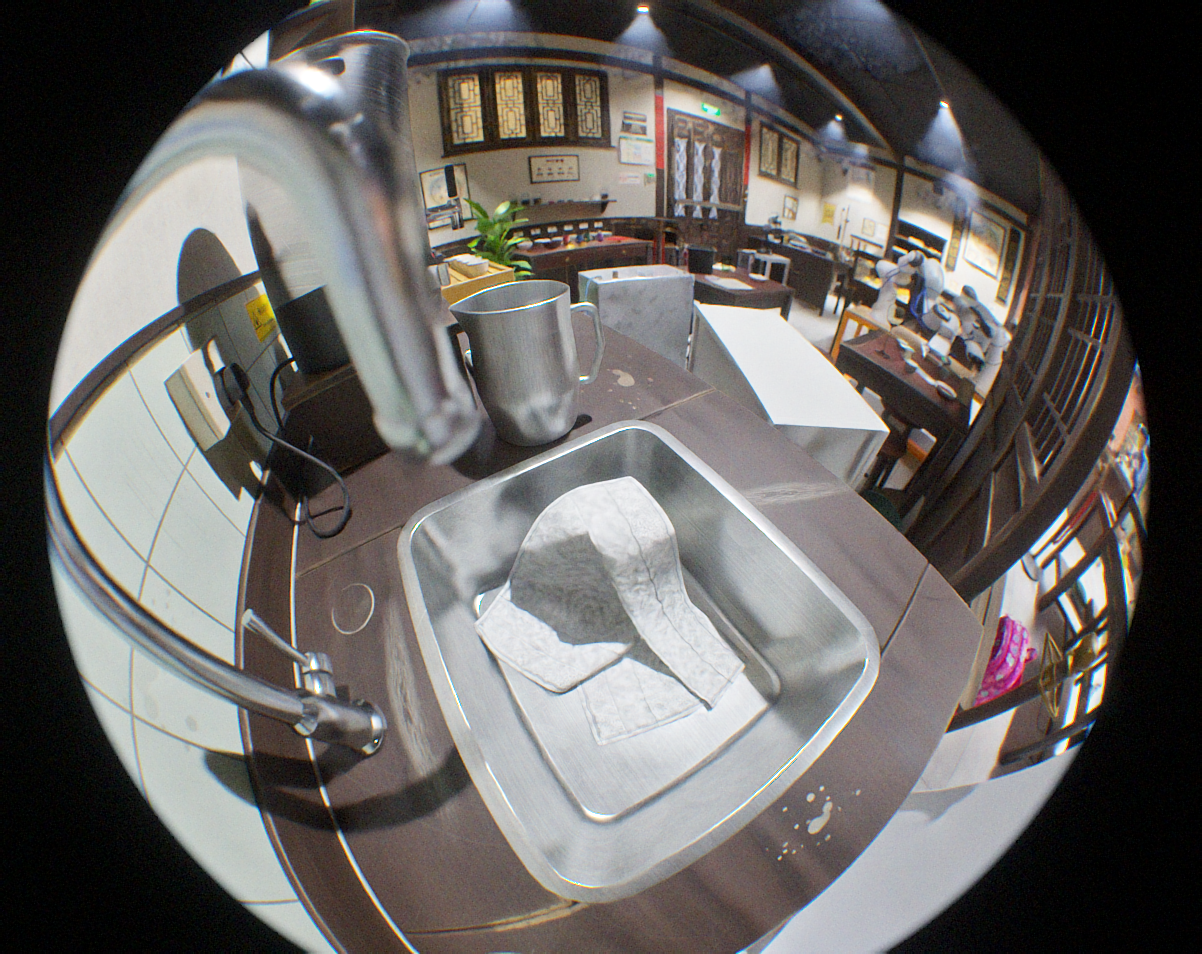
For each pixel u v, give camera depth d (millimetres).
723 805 147
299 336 251
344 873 62
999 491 390
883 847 223
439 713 184
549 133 1883
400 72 124
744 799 138
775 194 3336
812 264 3093
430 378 62
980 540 365
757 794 136
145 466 80
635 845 148
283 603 217
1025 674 451
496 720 233
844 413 638
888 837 240
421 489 336
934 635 181
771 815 123
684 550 418
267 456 287
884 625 202
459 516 334
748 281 1597
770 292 1470
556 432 368
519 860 112
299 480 346
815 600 244
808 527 281
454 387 70
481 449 376
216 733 65
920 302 1705
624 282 1160
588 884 101
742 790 153
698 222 3202
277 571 229
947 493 901
